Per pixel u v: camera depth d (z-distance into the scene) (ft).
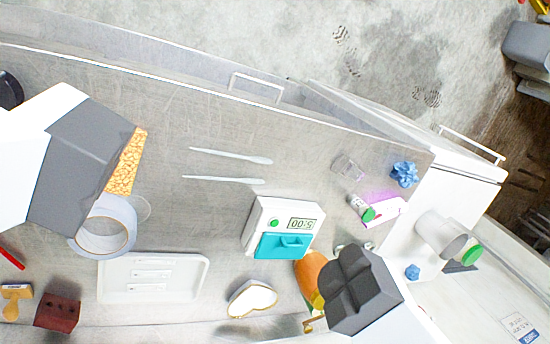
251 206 1.920
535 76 6.063
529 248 5.989
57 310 1.640
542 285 5.409
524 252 5.890
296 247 1.849
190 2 3.629
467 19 5.309
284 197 1.985
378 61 5.105
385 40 4.934
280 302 2.636
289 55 4.482
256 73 3.785
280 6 4.055
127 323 2.080
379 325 0.221
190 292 2.103
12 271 1.519
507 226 11.528
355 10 4.467
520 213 11.431
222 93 1.475
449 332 3.352
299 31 4.341
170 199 1.674
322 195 2.108
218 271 2.128
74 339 1.829
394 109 5.819
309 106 4.514
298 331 2.631
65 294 1.743
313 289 2.086
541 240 11.711
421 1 4.772
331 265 0.260
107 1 3.274
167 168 1.569
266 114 1.615
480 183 3.203
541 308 4.658
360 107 3.498
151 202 1.639
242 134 1.626
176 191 1.661
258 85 3.879
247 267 2.220
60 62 1.132
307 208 1.974
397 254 3.294
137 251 1.777
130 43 3.083
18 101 1.127
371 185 2.247
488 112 7.027
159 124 1.432
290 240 1.928
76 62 1.158
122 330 2.041
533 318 4.255
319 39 4.517
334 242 2.454
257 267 2.262
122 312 2.003
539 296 4.742
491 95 6.737
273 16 4.095
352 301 0.226
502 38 5.910
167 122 1.442
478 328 3.596
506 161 8.654
